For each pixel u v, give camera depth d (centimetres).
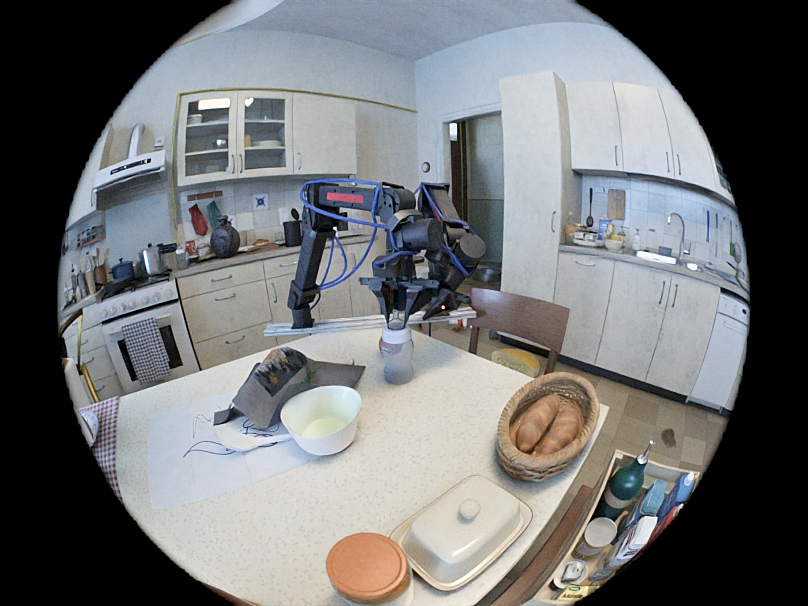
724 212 101.3
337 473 39.7
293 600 18.3
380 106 272.5
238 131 164.9
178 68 126.1
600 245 162.3
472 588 21.1
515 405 45.1
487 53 214.6
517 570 67.5
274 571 22.2
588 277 167.4
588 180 193.4
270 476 37.8
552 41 162.3
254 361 72.9
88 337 101.8
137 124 116.4
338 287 228.4
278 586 20.0
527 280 203.4
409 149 313.2
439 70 262.2
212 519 27.6
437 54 255.5
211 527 26.1
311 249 75.1
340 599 19.8
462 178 468.8
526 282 204.4
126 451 33.5
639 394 150.1
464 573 22.4
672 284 123.7
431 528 25.7
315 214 68.1
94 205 101.5
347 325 91.6
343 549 18.6
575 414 42.6
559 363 201.5
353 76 241.1
